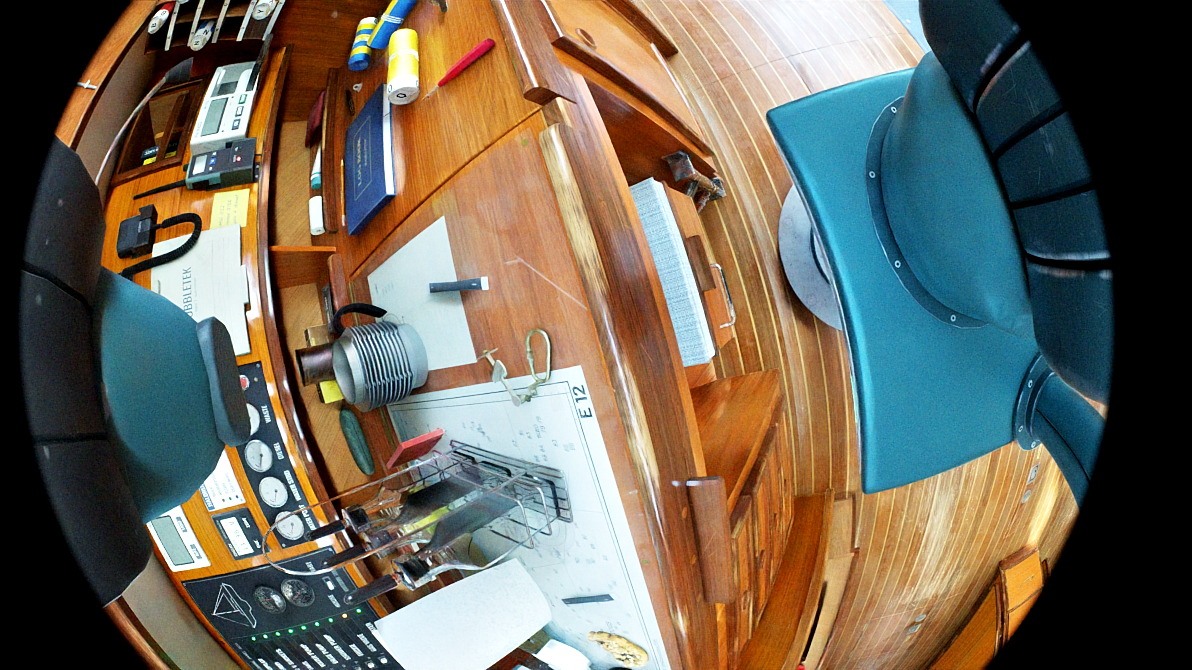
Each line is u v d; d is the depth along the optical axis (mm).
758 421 624
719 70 844
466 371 391
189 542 206
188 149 294
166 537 171
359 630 359
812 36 611
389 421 562
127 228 192
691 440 343
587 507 319
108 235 163
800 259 811
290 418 411
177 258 285
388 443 590
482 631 326
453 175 361
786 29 654
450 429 437
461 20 318
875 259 175
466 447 422
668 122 599
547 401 325
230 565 254
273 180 664
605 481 301
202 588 183
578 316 290
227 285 354
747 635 411
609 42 467
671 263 590
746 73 797
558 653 357
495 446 385
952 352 140
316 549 378
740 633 361
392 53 346
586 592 347
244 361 381
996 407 105
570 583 361
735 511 406
